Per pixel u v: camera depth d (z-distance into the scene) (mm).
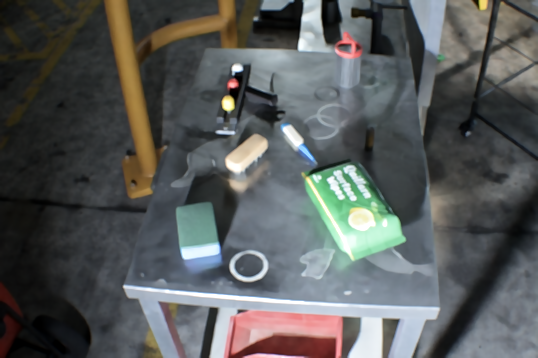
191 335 1810
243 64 1330
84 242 2090
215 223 949
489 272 1949
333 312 886
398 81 1277
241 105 1217
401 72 1303
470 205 2180
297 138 1125
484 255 2004
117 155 2431
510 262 1975
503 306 1843
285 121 1181
